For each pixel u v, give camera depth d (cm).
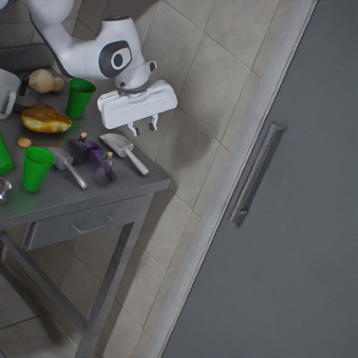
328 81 263.7
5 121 299.4
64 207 276.3
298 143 274.4
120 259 318.1
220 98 291.9
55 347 359.4
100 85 329.0
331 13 259.3
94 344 340.7
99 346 353.6
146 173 299.1
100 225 294.3
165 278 322.6
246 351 302.4
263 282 292.6
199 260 308.8
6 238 362.9
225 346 308.5
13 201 269.0
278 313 290.5
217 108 293.5
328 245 273.1
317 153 270.3
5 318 363.1
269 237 287.9
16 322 363.3
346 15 256.1
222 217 300.2
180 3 296.8
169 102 263.8
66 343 362.8
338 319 275.1
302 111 271.5
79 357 342.7
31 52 324.0
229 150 292.9
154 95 262.0
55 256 363.1
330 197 269.8
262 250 290.7
